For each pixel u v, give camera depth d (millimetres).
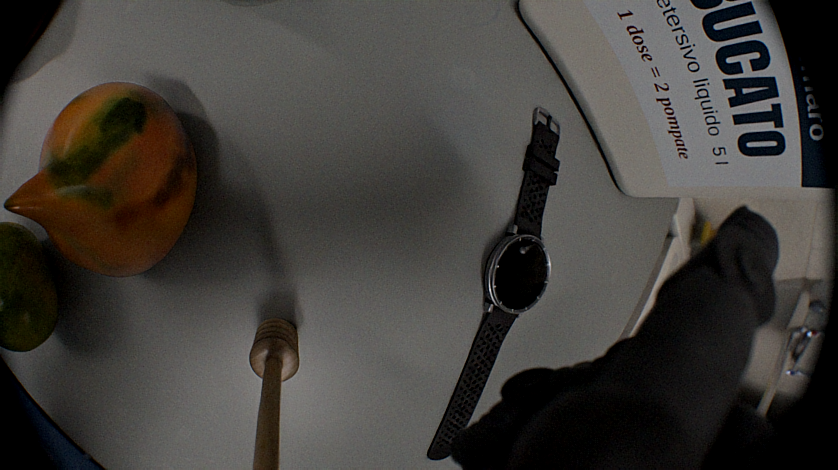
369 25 126
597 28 120
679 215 288
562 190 182
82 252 53
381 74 131
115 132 55
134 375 93
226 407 112
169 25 87
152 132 68
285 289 122
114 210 56
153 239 76
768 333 258
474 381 165
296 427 127
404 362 147
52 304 60
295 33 113
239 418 115
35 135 60
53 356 69
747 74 62
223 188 109
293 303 124
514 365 178
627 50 116
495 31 154
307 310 127
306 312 127
